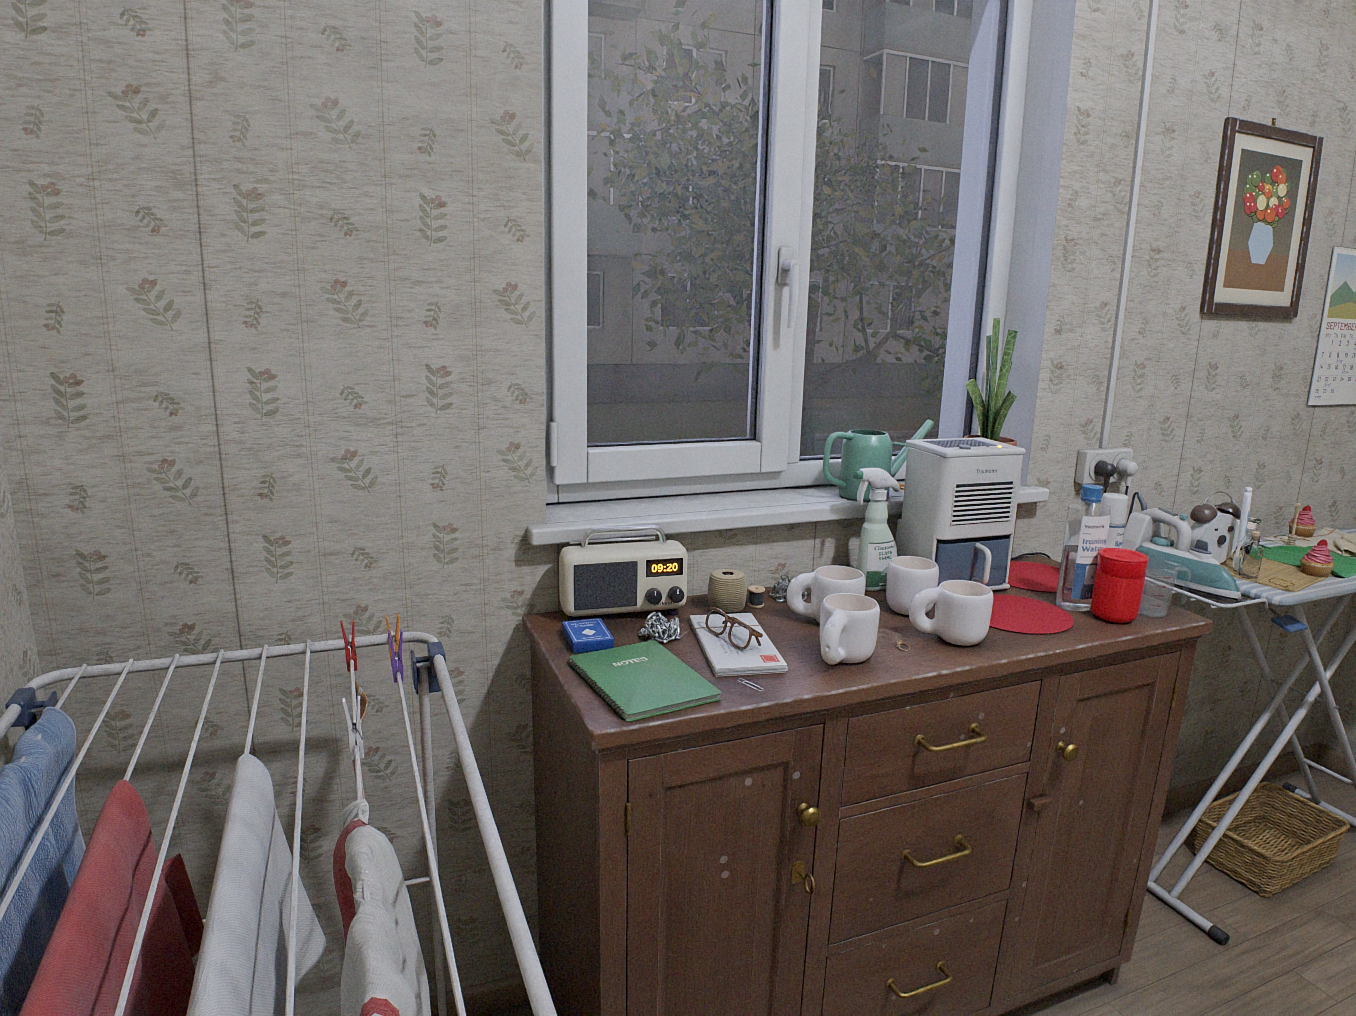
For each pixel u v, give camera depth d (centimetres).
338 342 129.7
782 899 131.0
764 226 165.3
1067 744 148.0
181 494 126.1
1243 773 249.3
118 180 113.8
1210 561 170.9
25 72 106.7
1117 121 176.1
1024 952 157.9
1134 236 185.1
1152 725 156.2
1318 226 208.3
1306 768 231.2
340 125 122.8
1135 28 172.5
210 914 66.9
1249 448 216.8
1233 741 245.2
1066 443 191.2
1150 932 191.5
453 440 139.8
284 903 90.4
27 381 115.1
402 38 123.1
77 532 121.8
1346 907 198.0
